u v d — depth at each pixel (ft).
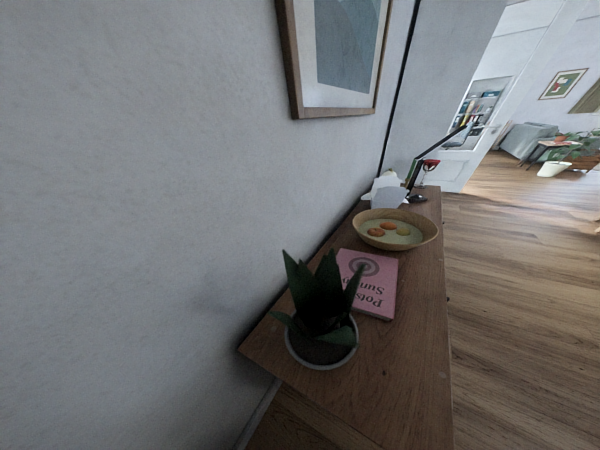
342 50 1.222
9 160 0.363
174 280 0.754
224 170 0.784
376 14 1.476
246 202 0.959
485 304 3.667
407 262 1.857
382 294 1.441
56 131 0.398
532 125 12.134
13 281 0.414
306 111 1.061
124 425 0.778
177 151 0.609
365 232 2.149
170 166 0.606
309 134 1.260
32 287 0.441
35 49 0.348
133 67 0.463
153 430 0.930
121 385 0.709
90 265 0.517
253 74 0.752
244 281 1.177
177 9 0.496
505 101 5.868
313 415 2.466
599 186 8.073
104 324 0.593
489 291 3.916
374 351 1.181
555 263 4.456
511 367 2.763
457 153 7.418
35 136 0.378
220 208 0.831
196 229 0.763
